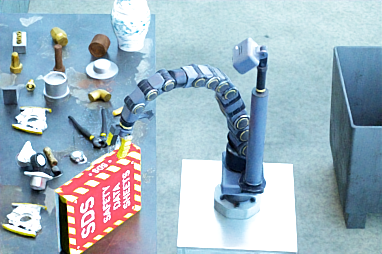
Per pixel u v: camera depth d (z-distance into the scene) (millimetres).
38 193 3557
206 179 3783
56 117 3865
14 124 3829
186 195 3717
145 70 4096
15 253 3346
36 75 4054
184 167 3829
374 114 4918
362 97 4862
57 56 4028
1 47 4188
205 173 3807
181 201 3694
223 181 3504
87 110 3900
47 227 3437
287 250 3528
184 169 3821
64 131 3806
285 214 3658
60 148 3735
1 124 3827
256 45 3194
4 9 4988
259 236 3574
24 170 3642
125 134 3151
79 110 3899
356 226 4709
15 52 4036
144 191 3578
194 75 3136
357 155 4382
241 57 3141
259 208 3655
